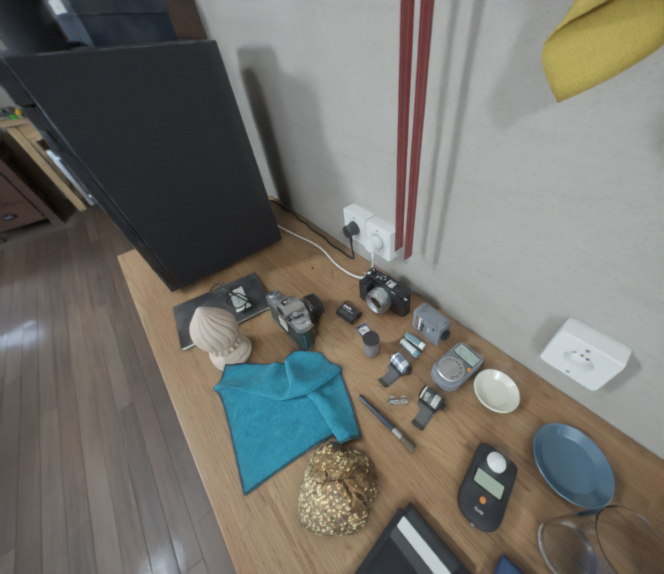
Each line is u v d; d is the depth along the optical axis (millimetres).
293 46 572
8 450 1233
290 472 428
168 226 625
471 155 405
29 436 1273
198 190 631
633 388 402
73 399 1394
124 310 1823
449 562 345
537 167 349
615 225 319
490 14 306
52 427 1298
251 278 740
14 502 1095
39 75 409
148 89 495
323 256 815
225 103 586
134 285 753
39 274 2128
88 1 453
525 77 311
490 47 322
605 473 404
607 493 386
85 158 483
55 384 1457
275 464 434
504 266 461
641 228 303
